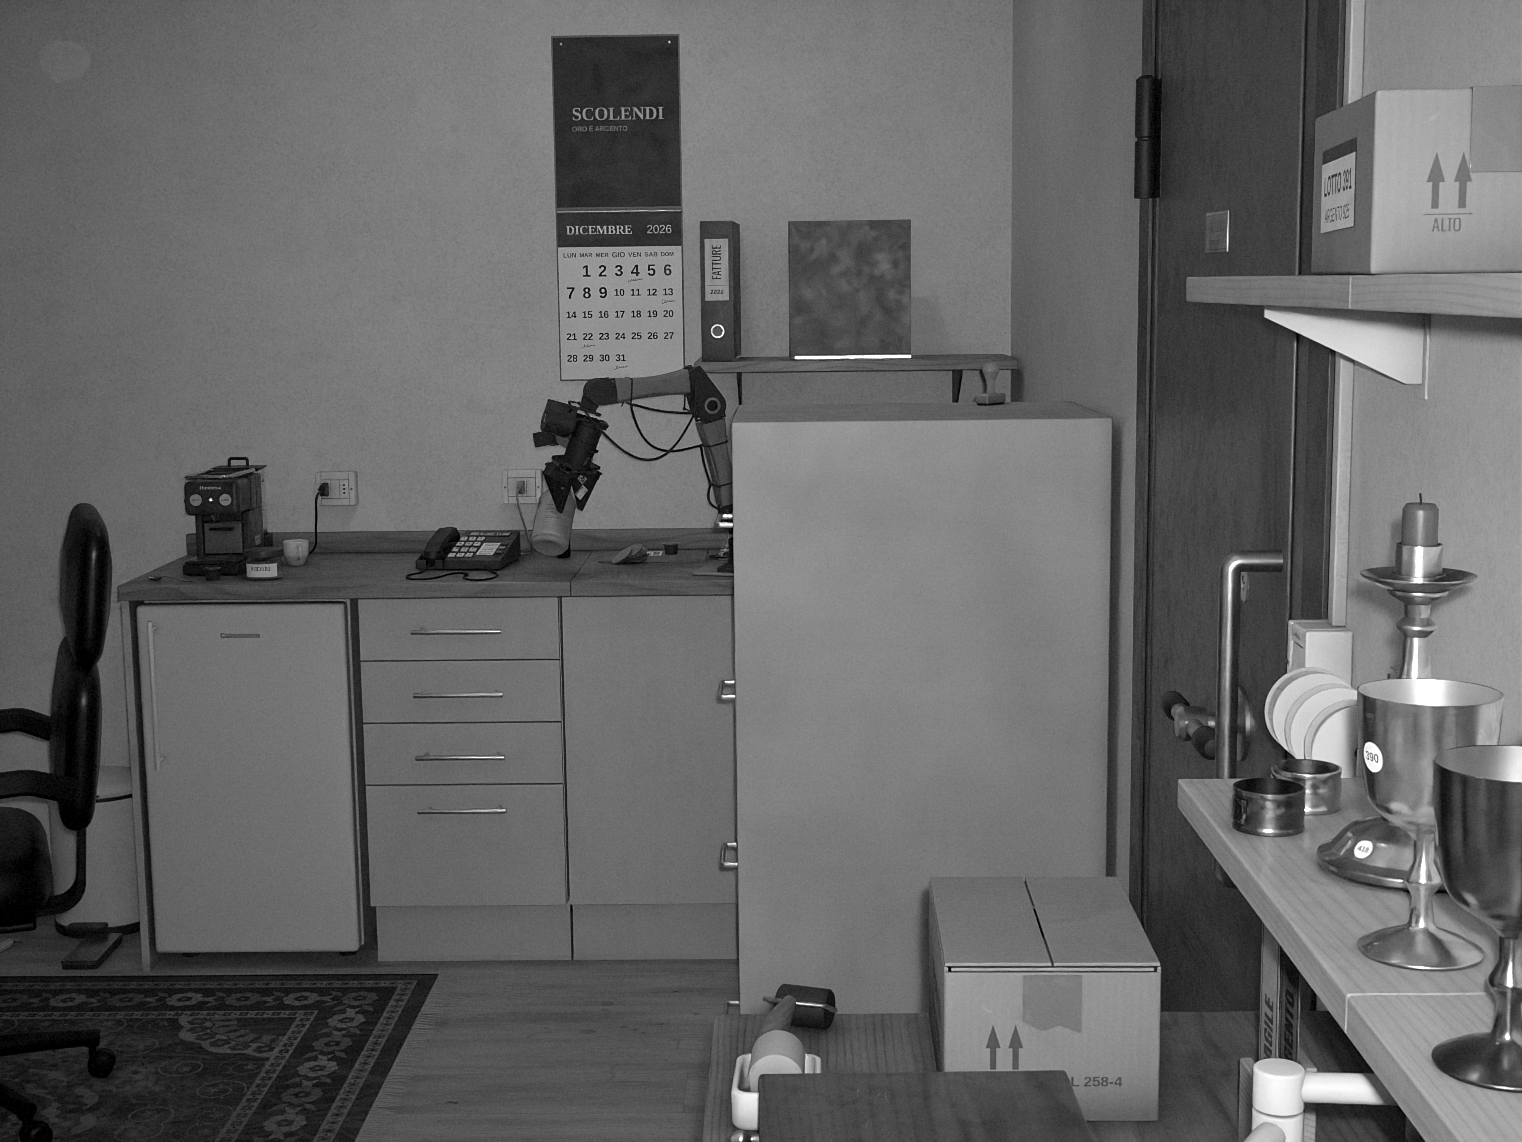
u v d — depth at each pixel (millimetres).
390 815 4581
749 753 3375
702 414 4489
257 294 4945
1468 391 1611
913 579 3327
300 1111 3832
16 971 4659
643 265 4914
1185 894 2781
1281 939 1159
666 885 4595
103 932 4883
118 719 5108
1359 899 1178
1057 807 3380
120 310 4956
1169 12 2834
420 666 4529
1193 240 2682
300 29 4850
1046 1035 1686
